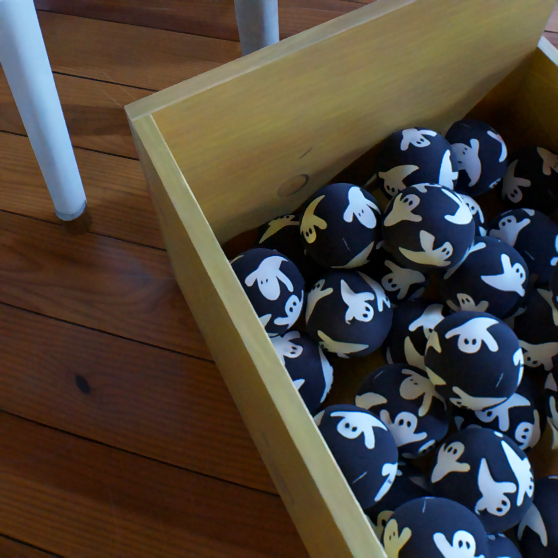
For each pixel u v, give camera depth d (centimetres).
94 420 53.8
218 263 33.6
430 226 46.3
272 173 51.2
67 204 60.5
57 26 80.2
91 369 56.3
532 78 57.8
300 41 41.6
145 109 39.6
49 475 51.5
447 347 43.2
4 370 56.8
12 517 49.8
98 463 51.8
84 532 48.9
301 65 42.6
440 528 36.4
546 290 50.0
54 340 58.0
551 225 52.1
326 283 49.4
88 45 78.0
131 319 58.6
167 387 54.9
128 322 58.5
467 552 35.6
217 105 41.8
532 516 41.4
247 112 43.8
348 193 50.0
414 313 49.3
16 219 65.4
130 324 58.3
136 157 68.4
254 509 48.9
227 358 42.6
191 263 39.2
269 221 56.8
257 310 47.4
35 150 56.8
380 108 51.2
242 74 40.6
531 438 44.3
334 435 40.7
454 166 52.1
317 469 27.7
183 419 53.3
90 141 70.1
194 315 56.0
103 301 59.8
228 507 49.2
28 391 55.6
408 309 49.9
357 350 47.8
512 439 44.0
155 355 56.6
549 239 51.3
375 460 39.8
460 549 35.6
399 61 47.4
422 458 48.6
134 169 67.6
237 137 45.4
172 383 55.1
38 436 53.3
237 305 32.2
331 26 42.1
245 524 48.4
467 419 45.7
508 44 52.9
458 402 42.9
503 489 39.2
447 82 53.0
